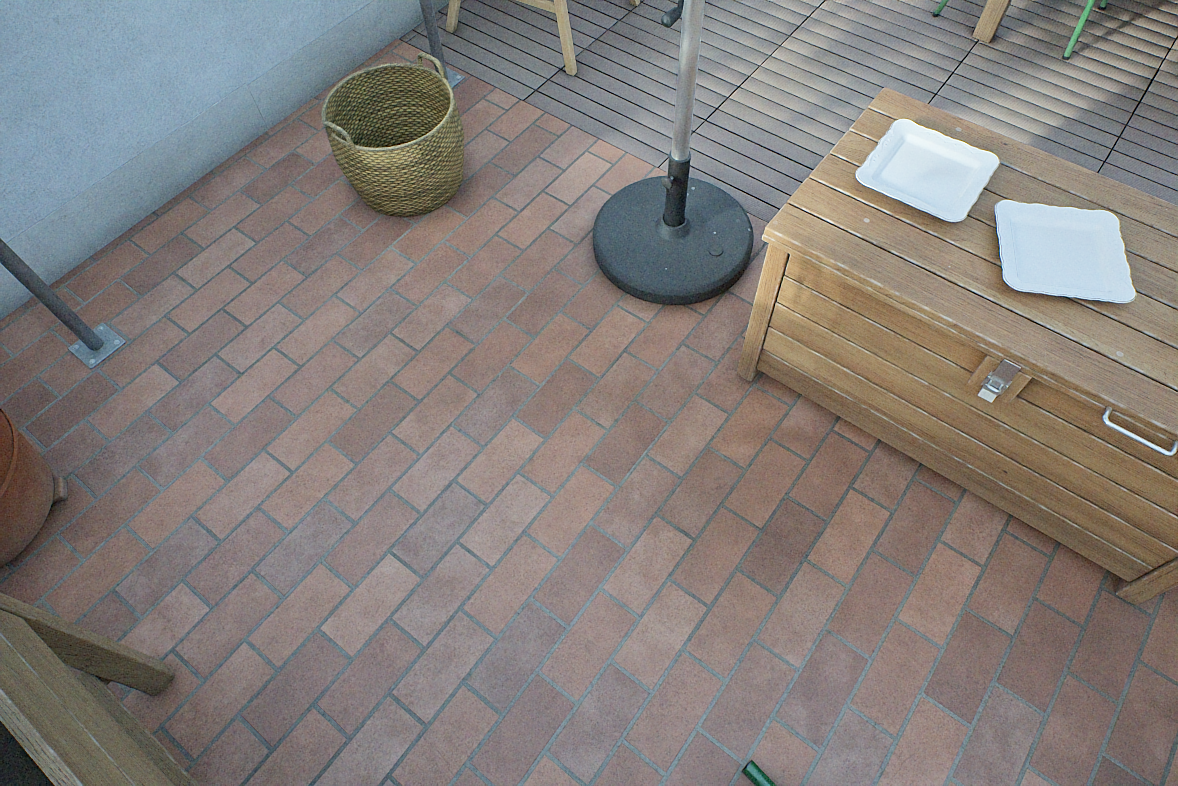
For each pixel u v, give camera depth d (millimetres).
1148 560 1676
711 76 2843
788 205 1676
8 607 1280
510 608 1830
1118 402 1401
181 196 2580
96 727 1130
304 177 2614
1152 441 1444
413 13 3010
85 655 1487
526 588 1855
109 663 1556
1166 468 1468
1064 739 1654
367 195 2427
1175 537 1580
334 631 1812
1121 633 1767
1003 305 1524
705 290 2252
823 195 1689
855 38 2941
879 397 1854
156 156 2455
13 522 1821
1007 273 1529
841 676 1732
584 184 2564
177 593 1868
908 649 1759
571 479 2002
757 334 1963
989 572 1848
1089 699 1695
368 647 1791
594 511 1954
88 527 1964
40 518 1912
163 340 2268
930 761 1638
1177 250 1584
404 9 2964
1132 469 1522
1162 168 2543
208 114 2526
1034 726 1669
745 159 2609
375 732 1694
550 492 1984
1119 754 1637
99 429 2115
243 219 2518
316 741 1688
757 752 1655
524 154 2647
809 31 2970
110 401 2161
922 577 1846
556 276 2360
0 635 1165
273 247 2450
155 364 2224
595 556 1892
